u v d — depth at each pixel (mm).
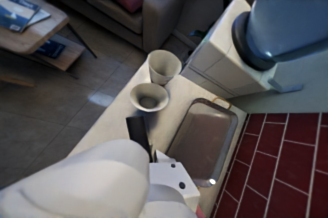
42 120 766
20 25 458
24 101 734
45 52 684
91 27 920
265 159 248
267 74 288
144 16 618
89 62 902
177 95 255
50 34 516
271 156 241
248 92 337
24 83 692
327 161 175
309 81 269
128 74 1029
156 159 117
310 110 234
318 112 222
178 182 70
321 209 155
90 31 916
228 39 226
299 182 186
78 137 847
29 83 723
